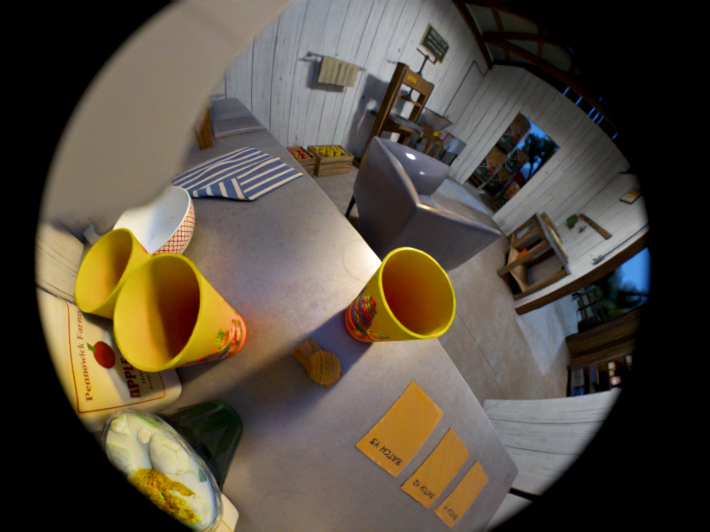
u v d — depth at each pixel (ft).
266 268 0.749
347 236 0.983
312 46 2.328
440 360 0.713
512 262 5.016
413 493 0.296
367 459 0.401
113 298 0.173
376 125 4.869
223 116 1.720
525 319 4.805
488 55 3.309
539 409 1.251
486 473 0.320
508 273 6.092
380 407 0.543
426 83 3.714
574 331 6.788
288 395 0.498
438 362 0.705
